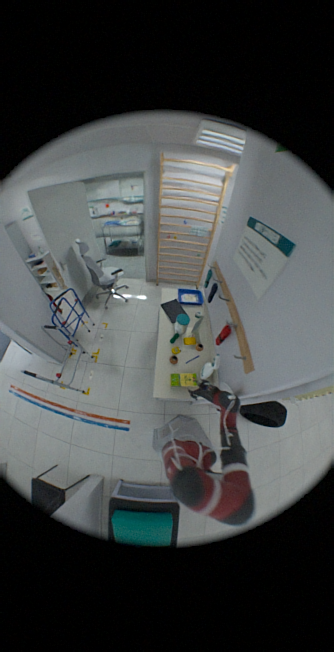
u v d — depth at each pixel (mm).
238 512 117
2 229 506
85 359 1791
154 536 356
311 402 1431
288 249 326
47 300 1295
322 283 220
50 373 1598
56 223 1107
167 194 1399
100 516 592
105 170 1047
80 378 1627
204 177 1136
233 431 442
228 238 813
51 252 1215
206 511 133
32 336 1100
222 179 1102
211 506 138
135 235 4512
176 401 1567
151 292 2646
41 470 806
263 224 430
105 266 3181
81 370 1693
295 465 891
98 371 1713
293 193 222
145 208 1580
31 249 1921
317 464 772
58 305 1229
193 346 1118
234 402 489
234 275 773
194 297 1446
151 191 1365
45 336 1311
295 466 881
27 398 1316
